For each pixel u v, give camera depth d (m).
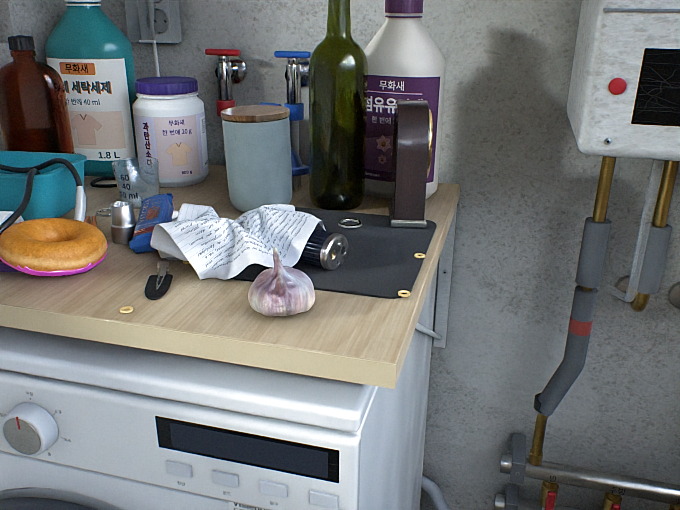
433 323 1.154
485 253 1.079
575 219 1.018
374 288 0.626
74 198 0.847
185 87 0.917
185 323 0.563
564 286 1.063
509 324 1.115
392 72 0.839
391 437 0.734
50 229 0.683
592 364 1.101
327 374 0.526
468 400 1.194
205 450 0.578
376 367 0.510
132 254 0.711
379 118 0.868
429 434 1.246
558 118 0.969
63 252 0.629
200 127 0.949
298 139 1.050
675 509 1.081
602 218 0.911
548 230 1.036
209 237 0.625
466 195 1.051
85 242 0.649
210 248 0.630
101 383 0.589
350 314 0.581
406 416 0.858
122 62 0.951
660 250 0.897
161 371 0.582
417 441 1.054
